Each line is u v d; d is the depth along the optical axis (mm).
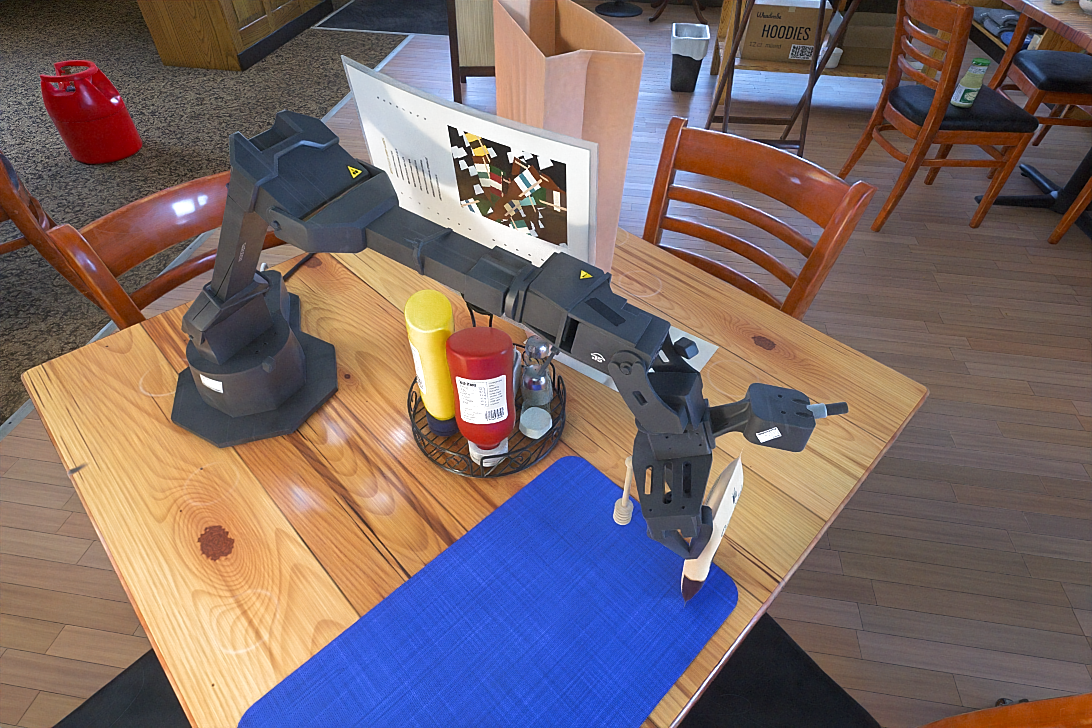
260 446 740
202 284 2193
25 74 3650
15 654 1269
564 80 621
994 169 2847
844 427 778
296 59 3925
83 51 3963
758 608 605
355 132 3145
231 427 748
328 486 700
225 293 652
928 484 1620
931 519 1543
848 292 2227
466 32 3103
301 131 501
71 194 2636
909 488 1609
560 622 590
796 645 860
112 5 4742
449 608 598
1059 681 1267
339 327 901
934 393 1863
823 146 3122
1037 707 608
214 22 3565
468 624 587
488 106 3423
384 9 4786
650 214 1331
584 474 716
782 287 2242
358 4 4876
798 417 443
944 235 2522
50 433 749
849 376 845
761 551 650
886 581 1420
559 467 723
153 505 678
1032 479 1637
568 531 662
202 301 663
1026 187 2839
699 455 479
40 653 1272
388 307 937
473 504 686
